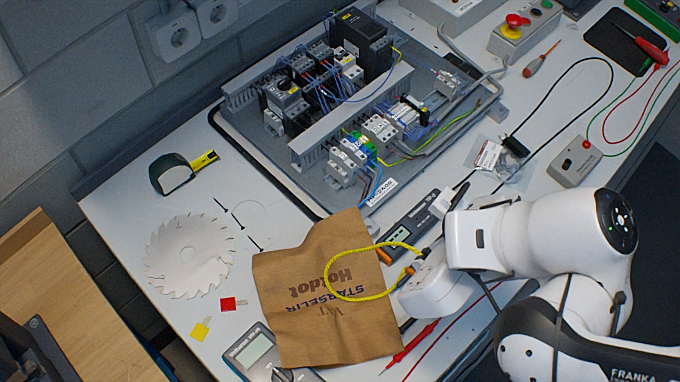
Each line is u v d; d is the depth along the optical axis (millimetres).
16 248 943
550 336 478
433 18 1232
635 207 2043
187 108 1079
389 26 1215
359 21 1037
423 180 1035
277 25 1164
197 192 1020
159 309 902
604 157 1068
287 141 1049
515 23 1114
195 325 886
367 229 956
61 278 925
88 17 799
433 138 1055
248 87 1063
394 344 858
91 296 910
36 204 962
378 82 1045
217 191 1021
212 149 1070
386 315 888
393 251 931
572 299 511
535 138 1089
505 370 517
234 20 995
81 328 879
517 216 585
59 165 951
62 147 932
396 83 1050
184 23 908
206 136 1086
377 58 1044
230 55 1120
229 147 1072
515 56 1171
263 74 1066
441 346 874
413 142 1049
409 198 1015
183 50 950
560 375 473
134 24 882
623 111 1134
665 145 2212
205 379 1713
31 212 963
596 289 526
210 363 857
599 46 1233
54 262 941
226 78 1112
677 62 1223
